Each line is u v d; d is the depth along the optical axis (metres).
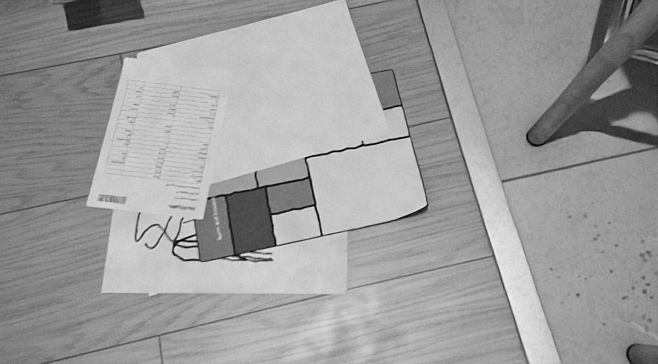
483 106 0.854
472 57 0.877
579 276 0.783
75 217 0.809
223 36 0.884
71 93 0.862
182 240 0.798
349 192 0.816
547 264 0.788
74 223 0.807
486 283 0.781
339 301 0.775
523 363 0.753
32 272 0.788
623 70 0.869
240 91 0.861
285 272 0.786
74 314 0.772
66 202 0.815
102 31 0.891
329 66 0.872
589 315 0.769
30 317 0.772
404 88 0.863
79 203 0.815
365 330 0.764
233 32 0.885
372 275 0.785
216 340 0.762
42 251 0.796
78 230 0.804
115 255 0.793
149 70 0.870
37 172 0.828
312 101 0.856
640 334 0.763
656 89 0.860
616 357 0.755
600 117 0.848
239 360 0.755
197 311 0.772
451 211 0.809
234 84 0.865
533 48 0.880
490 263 0.789
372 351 0.757
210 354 0.757
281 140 0.838
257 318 0.769
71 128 0.847
